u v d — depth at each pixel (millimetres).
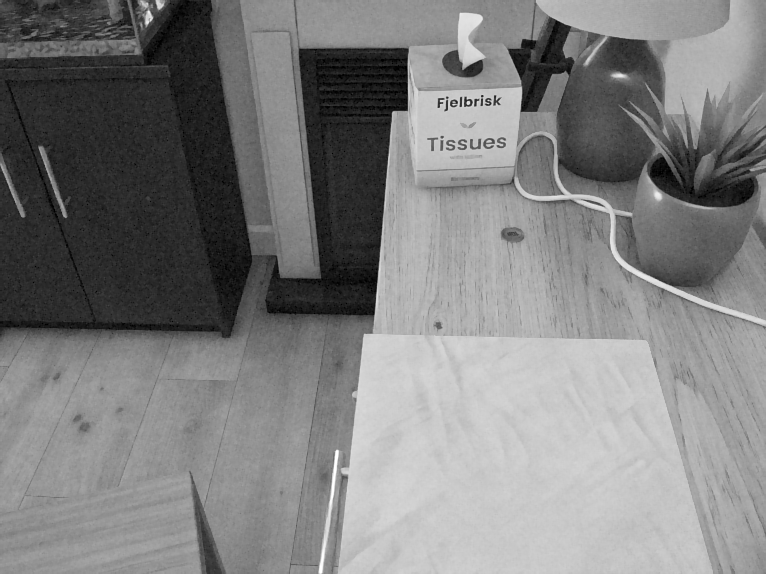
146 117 1397
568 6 711
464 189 842
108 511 676
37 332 1840
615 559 495
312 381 1697
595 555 497
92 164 1473
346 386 1683
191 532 658
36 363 1758
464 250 757
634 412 591
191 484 698
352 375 1708
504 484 543
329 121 1584
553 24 1103
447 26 1449
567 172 865
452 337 661
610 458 557
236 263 1865
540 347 649
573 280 718
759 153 636
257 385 1691
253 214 1979
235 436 1582
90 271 1664
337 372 1716
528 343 653
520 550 502
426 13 1434
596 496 533
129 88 1359
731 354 638
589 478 544
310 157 1646
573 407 596
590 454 561
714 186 653
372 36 1470
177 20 1482
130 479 1502
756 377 617
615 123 794
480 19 780
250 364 1741
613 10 684
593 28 701
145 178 1490
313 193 1709
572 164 854
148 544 650
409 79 842
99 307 1737
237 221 1868
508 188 842
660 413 589
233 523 1421
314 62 1497
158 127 1411
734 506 524
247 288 1950
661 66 790
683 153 648
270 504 1452
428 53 829
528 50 1470
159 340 1809
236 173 1849
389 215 807
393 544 509
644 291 703
